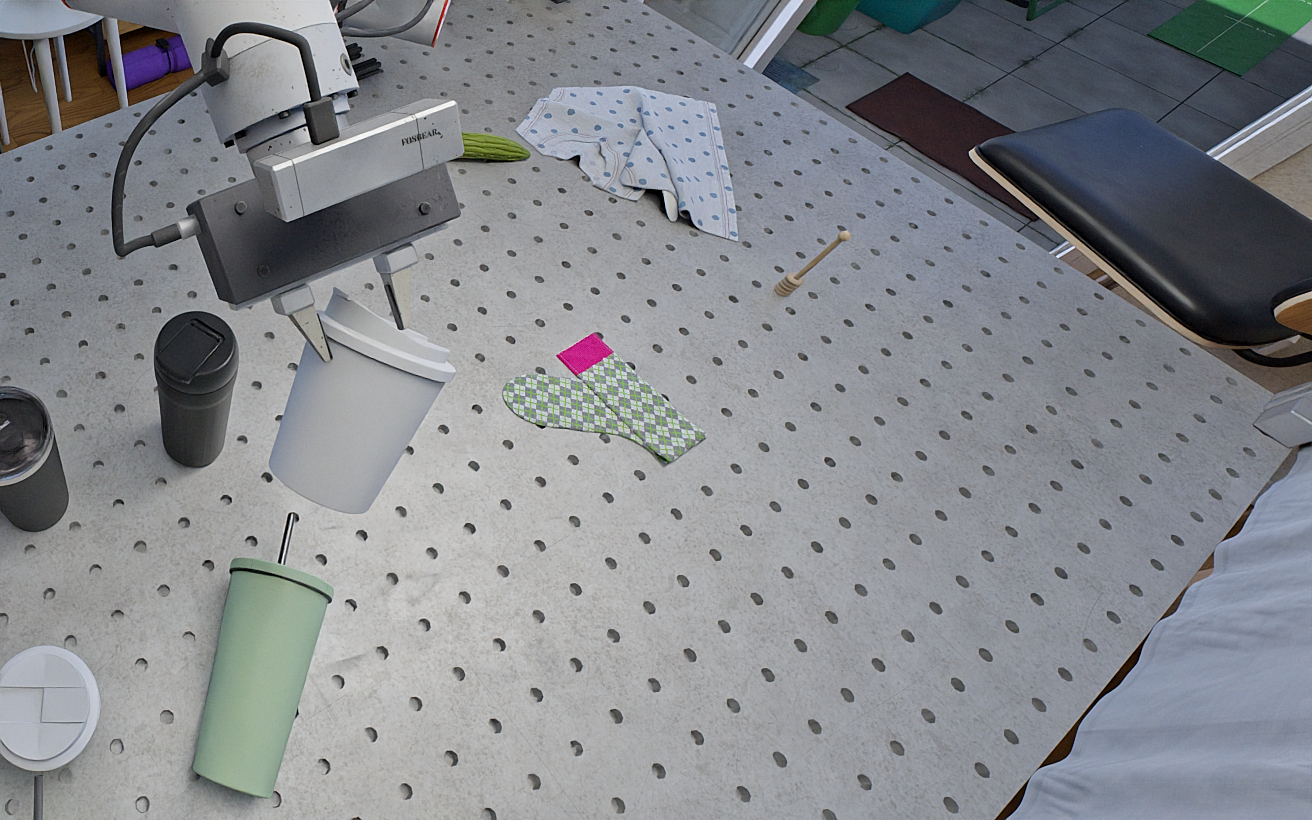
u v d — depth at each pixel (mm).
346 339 365
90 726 502
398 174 290
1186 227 1004
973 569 620
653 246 870
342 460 376
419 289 845
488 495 692
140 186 966
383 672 602
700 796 533
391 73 1095
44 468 577
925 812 515
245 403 765
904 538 641
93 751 576
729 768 543
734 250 862
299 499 699
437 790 548
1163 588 599
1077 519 641
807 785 532
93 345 817
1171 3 2404
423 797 545
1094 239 1018
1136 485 657
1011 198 1824
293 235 346
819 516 659
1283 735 417
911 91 2115
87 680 520
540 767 553
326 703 590
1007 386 731
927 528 646
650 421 724
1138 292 974
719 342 783
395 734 573
